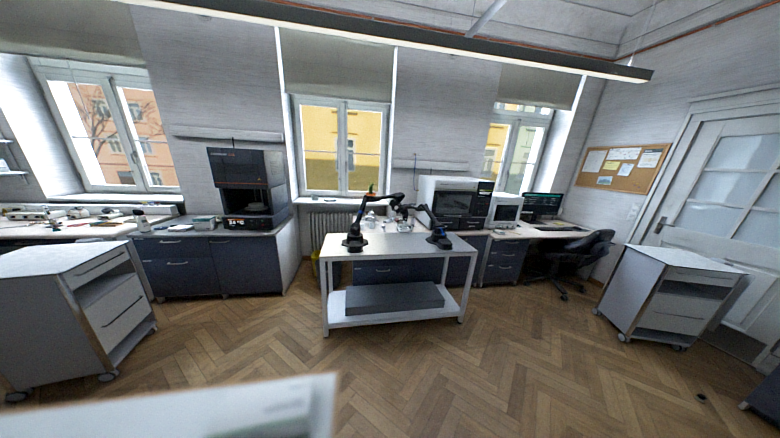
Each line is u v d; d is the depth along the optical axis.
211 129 2.042
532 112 2.882
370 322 1.723
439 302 1.892
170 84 1.916
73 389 1.247
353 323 1.701
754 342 1.638
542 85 2.525
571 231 2.614
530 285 2.615
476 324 1.927
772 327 1.568
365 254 1.506
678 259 1.628
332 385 0.608
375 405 1.250
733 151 1.742
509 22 2.199
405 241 1.790
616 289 1.937
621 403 1.334
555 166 2.935
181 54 1.860
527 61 1.627
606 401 1.341
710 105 1.830
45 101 2.037
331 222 2.683
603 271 2.634
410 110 2.338
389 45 2.127
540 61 1.638
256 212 2.033
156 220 2.022
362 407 1.236
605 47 2.409
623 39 2.425
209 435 0.429
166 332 1.667
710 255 1.842
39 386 1.253
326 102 2.424
